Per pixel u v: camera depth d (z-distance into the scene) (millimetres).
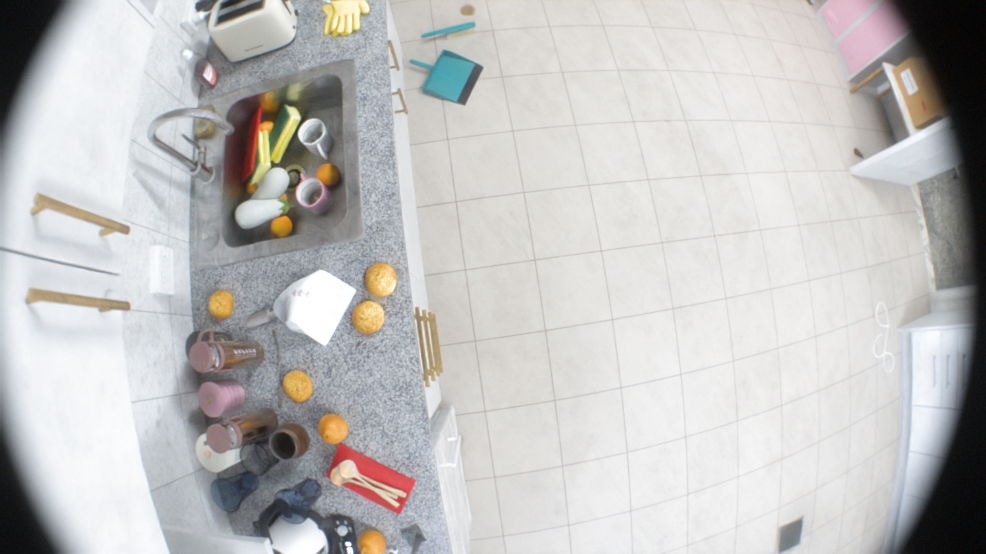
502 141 2022
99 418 360
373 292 1023
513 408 1896
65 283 337
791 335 1916
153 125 735
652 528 1823
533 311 1939
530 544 1824
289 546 814
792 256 1960
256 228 1240
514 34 2089
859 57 1869
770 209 1987
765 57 2093
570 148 2017
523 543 1825
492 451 1876
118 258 444
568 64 2068
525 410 1894
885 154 1640
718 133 2030
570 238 1972
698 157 2015
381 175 1078
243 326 1040
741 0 2144
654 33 2096
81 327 358
